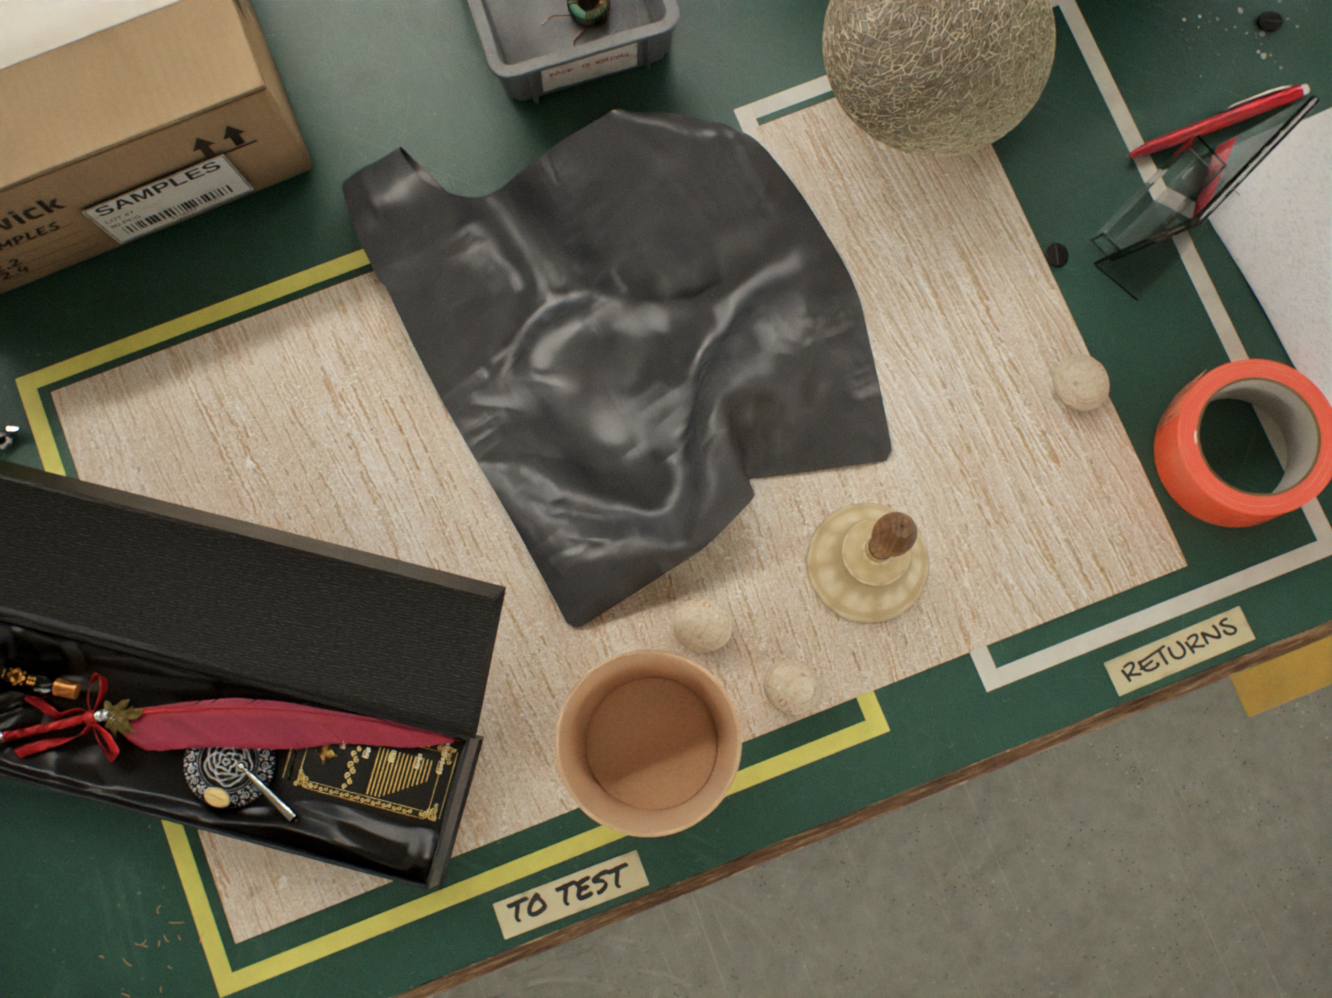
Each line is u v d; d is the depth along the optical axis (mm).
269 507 1004
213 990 952
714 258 1015
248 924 957
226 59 912
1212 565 989
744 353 982
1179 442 952
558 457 1001
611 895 958
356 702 938
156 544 925
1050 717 973
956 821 1695
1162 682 976
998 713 974
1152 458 1002
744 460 997
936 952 1671
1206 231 1029
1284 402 975
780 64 1055
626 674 952
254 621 931
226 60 912
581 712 941
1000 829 1693
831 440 998
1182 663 978
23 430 1017
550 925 956
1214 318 1018
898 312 1021
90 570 935
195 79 910
